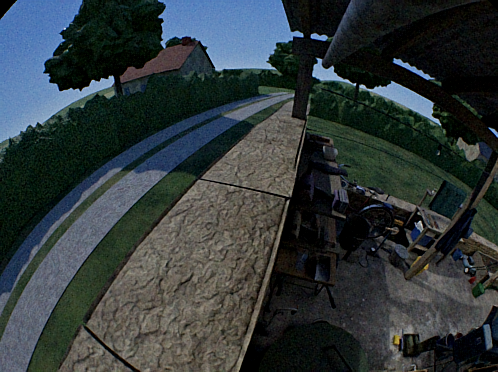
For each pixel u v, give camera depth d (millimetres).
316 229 1143
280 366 646
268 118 1246
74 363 152
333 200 850
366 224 2242
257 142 832
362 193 2658
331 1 426
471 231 1080
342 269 2333
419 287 2026
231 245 391
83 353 175
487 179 770
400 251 2232
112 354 197
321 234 1019
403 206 2545
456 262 2309
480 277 1735
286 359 671
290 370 631
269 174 610
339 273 2286
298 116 1323
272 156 720
